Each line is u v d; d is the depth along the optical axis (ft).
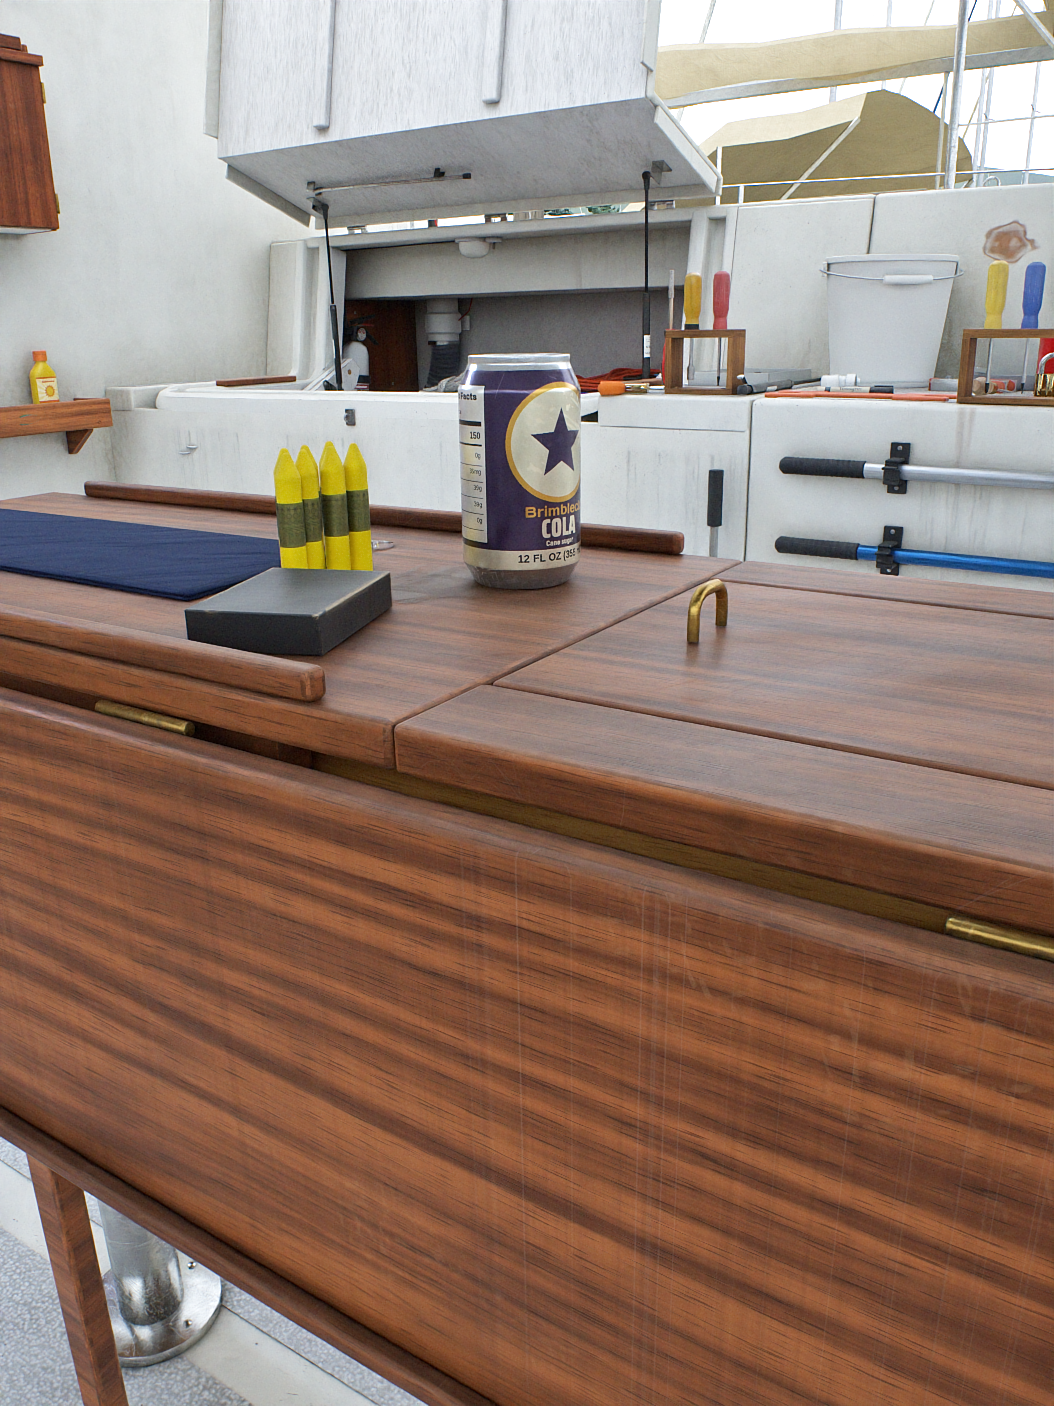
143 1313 3.272
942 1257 1.019
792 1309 1.137
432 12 7.996
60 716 1.593
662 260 9.222
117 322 9.434
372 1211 1.497
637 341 10.691
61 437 9.172
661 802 1.141
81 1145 1.925
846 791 1.110
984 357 7.406
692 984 1.088
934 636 1.645
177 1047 1.651
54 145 8.665
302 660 1.585
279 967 1.451
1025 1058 0.918
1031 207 7.130
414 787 1.536
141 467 9.452
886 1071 0.995
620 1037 1.159
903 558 6.036
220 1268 1.700
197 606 1.638
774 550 6.549
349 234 10.210
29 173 8.069
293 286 10.611
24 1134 1.978
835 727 1.285
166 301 9.818
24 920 1.800
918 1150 1.000
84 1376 2.590
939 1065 0.964
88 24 8.719
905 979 0.959
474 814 1.247
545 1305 1.354
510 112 7.746
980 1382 1.035
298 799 1.333
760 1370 1.187
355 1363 3.203
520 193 9.072
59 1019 1.833
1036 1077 0.918
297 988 1.443
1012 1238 0.973
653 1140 1.176
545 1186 1.290
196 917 1.524
